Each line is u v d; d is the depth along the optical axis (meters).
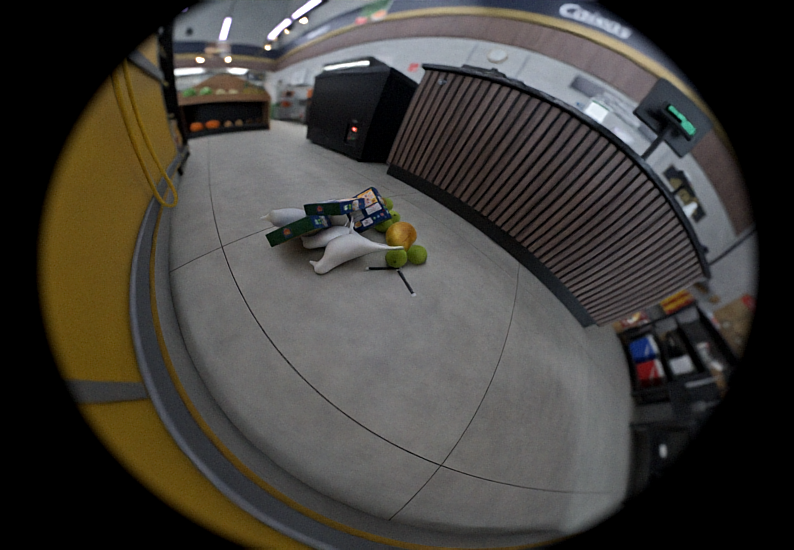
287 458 0.098
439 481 0.112
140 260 0.087
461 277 0.560
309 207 0.378
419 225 0.701
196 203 0.351
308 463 0.103
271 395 0.174
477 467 0.138
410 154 0.852
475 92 0.426
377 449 0.158
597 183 0.353
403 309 0.400
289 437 0.131
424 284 0.479
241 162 0.649
